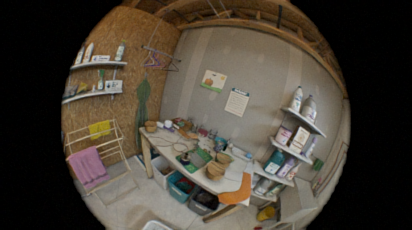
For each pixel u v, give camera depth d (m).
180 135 0.883
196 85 1.100
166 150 0.629
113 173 0.729
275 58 0.608
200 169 0.568
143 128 0.762
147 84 1.040
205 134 0.995
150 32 0.645
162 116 1.520
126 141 1.065
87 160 0.173
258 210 0.854
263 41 0.606
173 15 0.759
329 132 0.315
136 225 0.287
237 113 0.926
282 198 0.584
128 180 0.815
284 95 0.660
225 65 0.886
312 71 0.376
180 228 0.515
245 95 0.852
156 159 1.017
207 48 0.929
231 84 0.905
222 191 0.436
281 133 0.613
